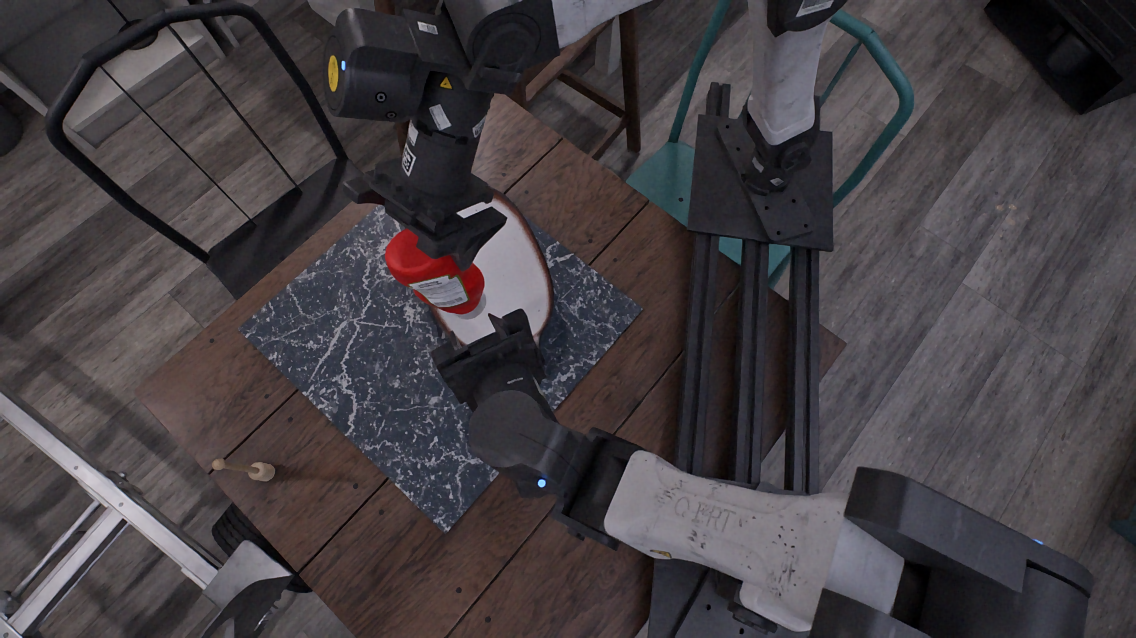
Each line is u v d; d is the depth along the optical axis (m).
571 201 0.846
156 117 1.801
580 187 0.854
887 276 1.635
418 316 0.777
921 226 1.693
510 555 0.675
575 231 0.828
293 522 0.686
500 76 0.401
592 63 1.896
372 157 1.757
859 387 1.520
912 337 1.571
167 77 1.802
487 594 0.660
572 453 0.439
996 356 1.554
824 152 0.837
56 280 1.602
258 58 1.888
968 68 1.906
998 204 1.723
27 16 1.749
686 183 1.204
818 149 0.838
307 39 1.919
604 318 0.779
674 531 0.365
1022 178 1.756
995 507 1.416
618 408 0.738
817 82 1.879
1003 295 1.618
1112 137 1.814
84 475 1.156
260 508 0.691
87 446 1.444
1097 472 1.449
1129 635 1.320
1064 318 1.595
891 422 1.488
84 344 1.538
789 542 0.298
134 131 1.781
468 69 0.409
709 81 1.875
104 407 1.479
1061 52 1.819
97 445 1.445
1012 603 0.265
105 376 1.508
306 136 1.782
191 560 1.103
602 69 1.860
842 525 0.282
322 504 0.693
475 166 0.865
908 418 1.492
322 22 1.946
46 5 1.767
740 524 0.327
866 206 1.715
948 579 0.287
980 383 1.527
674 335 0.774
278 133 1.785
